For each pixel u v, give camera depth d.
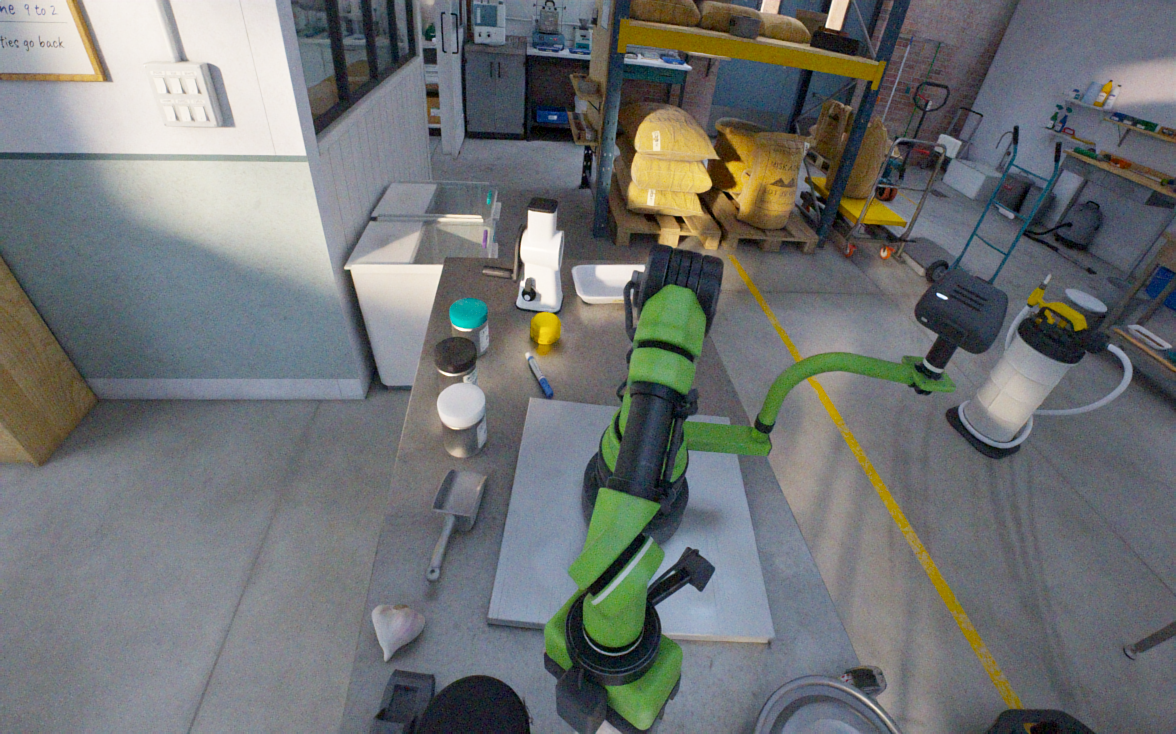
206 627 1.256
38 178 1.310
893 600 1.570
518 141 5.119
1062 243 4.870
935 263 3.484
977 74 5.945
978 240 4.530
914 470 2.058
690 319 0.338
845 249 3.749
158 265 1.540
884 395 2.454
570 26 5.041
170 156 1.351
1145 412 2.583
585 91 3.095
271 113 1.338
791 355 2.642
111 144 1.299
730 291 3.112
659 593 0.350
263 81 1.285
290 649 1.252
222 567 1.395
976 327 0.486
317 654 1.255
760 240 3.672
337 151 1.686
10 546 1.320
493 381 1.005
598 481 0.728
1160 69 4.071
